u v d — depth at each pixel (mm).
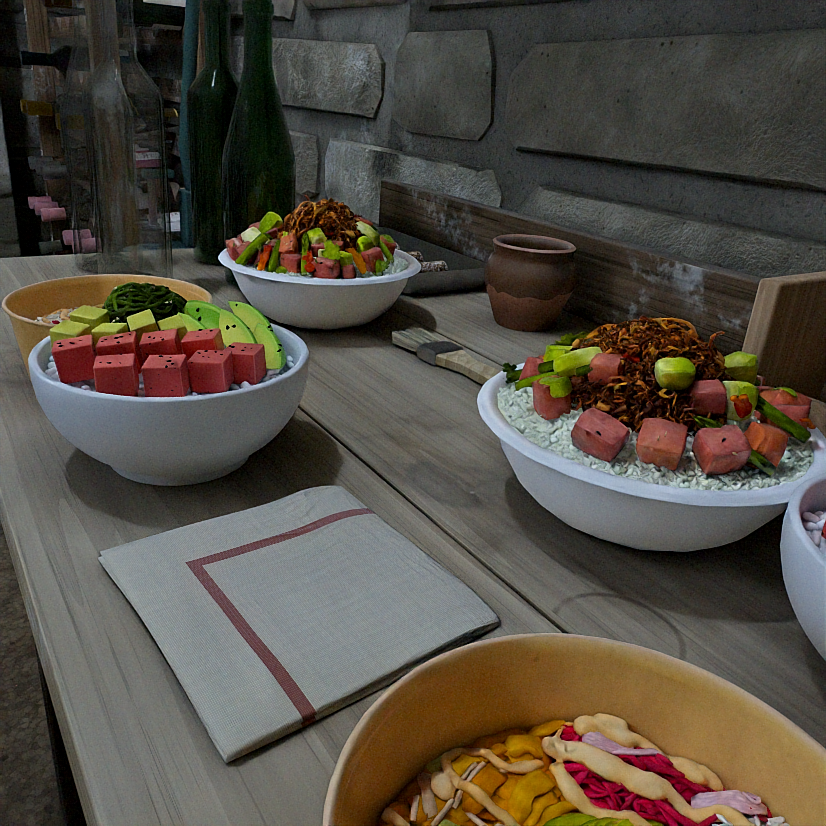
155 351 436
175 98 1711
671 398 391
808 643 356
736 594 388
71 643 321
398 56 1135
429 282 877
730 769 243
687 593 386
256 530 396
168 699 297
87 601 347
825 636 295
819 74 636
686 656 342
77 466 460
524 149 952
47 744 1304
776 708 316
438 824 227
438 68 1060
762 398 408
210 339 444
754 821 224
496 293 773
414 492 460
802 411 407
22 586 392
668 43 755
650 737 258
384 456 502
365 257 708
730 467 374
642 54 780
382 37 1193
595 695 261
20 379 575
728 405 404
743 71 689
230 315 485
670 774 239
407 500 457
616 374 400
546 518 444
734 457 367
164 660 316
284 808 257
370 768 221
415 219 1087
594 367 404
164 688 302
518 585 382
